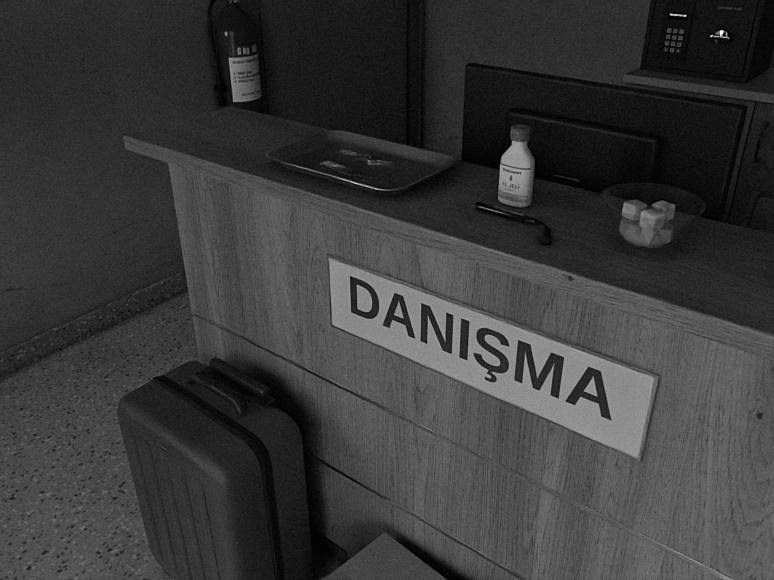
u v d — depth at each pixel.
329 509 1.628
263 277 1.448
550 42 3.267
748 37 2.457
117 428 2.189
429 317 1.189
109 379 2.410
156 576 1.713
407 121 3.777
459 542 1.372
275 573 1.493
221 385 1.455
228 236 1.471
